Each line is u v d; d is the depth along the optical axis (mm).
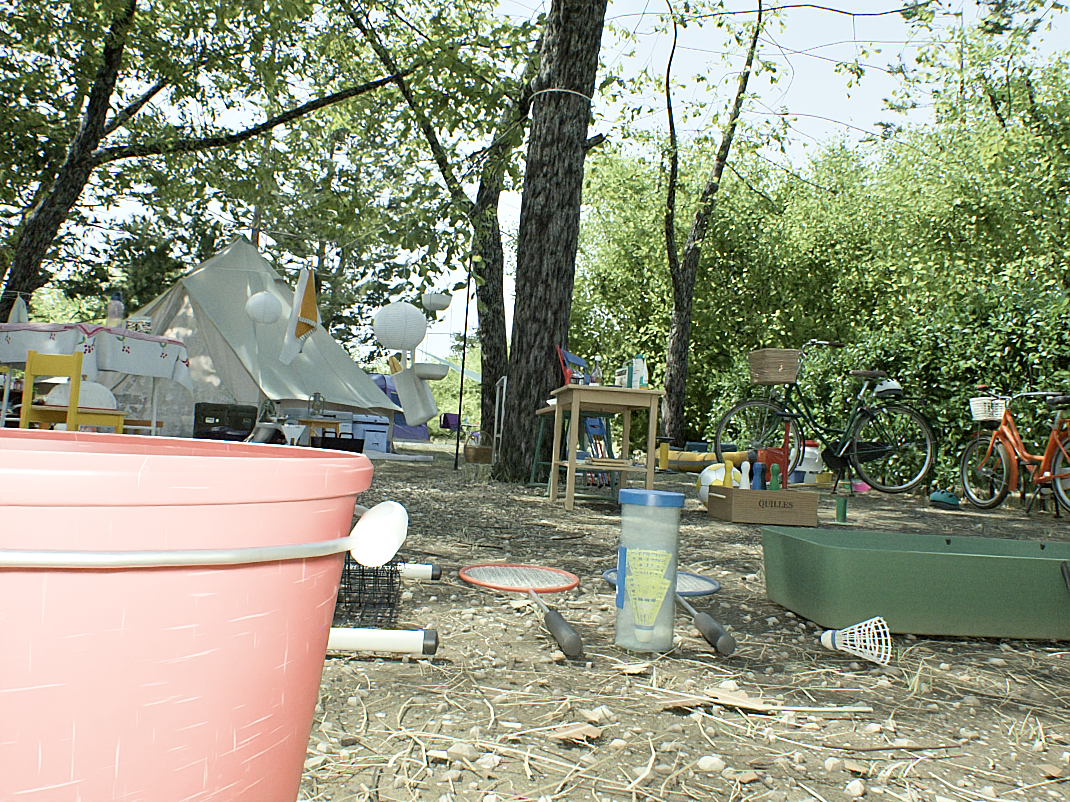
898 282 11838
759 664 1038
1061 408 4771
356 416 7930
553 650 1035
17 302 10639
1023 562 1256
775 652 1106
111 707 230
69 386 3493
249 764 276
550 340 5091
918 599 1240
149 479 225
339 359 9329
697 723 797
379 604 1248
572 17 5102
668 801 614
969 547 1559
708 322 14988
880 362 7972
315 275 22034
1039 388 5690
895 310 12605
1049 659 1167
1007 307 6602
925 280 11674
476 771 641
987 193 11339
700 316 14492
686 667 999
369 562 295
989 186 11354
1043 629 1264
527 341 5089
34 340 4111
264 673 275
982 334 6444
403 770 641
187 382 4514
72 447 450
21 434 438
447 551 1865
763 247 13280
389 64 11545
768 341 12999
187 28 10085
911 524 3662
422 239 7579
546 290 5104
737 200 15341
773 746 748
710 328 14136
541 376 5062
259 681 273
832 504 4874
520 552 1898
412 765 652
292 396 7944
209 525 246
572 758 687
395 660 951
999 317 6149
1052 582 1263
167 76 12610
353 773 629
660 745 715
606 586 1541
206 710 254
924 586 1240
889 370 8144
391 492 3607
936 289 11518
